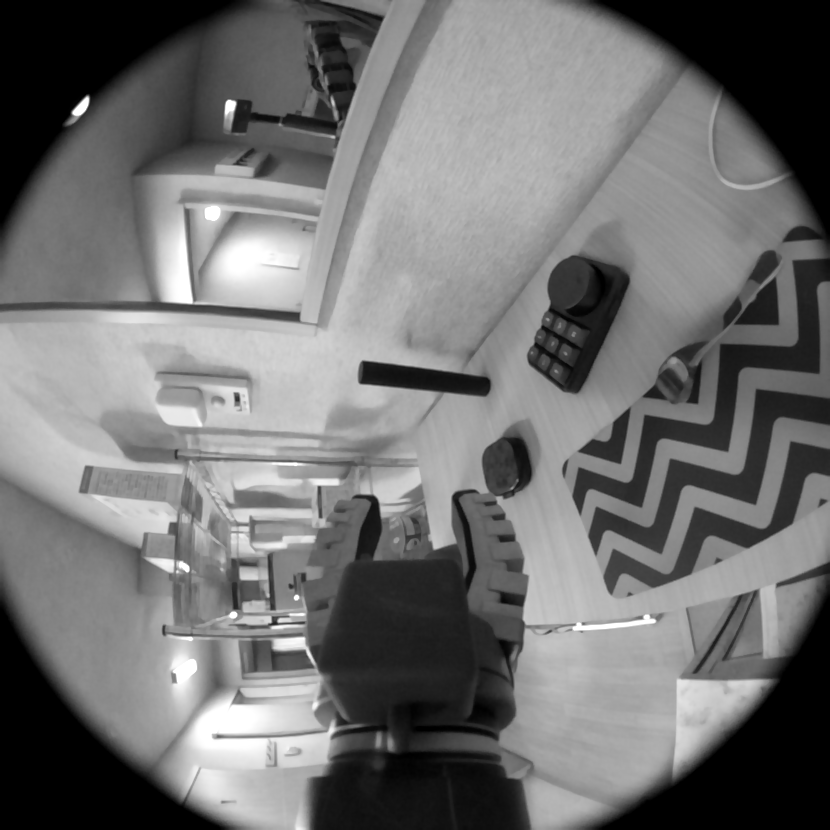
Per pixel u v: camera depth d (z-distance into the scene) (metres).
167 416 0.368
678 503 0.167
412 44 0.124
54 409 0.346
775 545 0.098
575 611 0.236
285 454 0.640
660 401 0.188
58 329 0.236
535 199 0.252
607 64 0.124
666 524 0.173
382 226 0.264
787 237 0.084
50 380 0.293
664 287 0.183
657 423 0.189
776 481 0.103
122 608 1.260
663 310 0.186
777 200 0.084
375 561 0.054
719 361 0.144
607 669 0.902
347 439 0.624
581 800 0.668
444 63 0.139
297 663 7.173
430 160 0.213
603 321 0.226
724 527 0.131
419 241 0.285
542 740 1.053
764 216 0.096
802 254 0.078
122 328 0.278
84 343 0.271
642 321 0.204
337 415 0.541
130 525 1.054
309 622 0.073
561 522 0.272
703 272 0.150
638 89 0.138
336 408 0.521
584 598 0.231
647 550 0.183
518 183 0.236
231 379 0.399
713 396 0.149
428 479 0.544
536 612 0.281
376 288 0.328
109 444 0.480
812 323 0.081
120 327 0.276
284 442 0.594
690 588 0.146
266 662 6.730
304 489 0.848
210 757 1.133
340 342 0.391
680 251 0.165
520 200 0.253
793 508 0.090
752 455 0.121
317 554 0.103
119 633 1.133
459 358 0.459
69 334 0.250
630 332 0.215
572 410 0.273
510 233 0.286
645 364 0.203
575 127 0.183
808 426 0.086
